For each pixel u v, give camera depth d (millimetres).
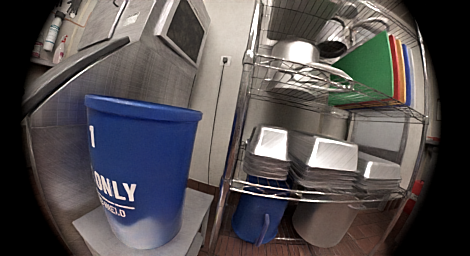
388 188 264
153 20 366
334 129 805
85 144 228
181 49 599
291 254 479
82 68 191
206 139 960
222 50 917
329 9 358
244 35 886
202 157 971
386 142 732
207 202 449
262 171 363
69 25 485
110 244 153
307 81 391
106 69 260
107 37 355
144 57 395
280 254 486
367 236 461
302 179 331
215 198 963
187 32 598
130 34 348
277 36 703
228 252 494
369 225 562
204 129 959
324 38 587
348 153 314
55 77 126
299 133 473
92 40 381
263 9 821
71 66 159
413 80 210
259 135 389
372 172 288
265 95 882
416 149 594
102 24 367
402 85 232
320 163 326
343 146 319
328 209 420
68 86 162
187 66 732
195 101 963
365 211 759
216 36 920
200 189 980
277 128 383
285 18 522
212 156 958
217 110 939
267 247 542
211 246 336
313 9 398
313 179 329
